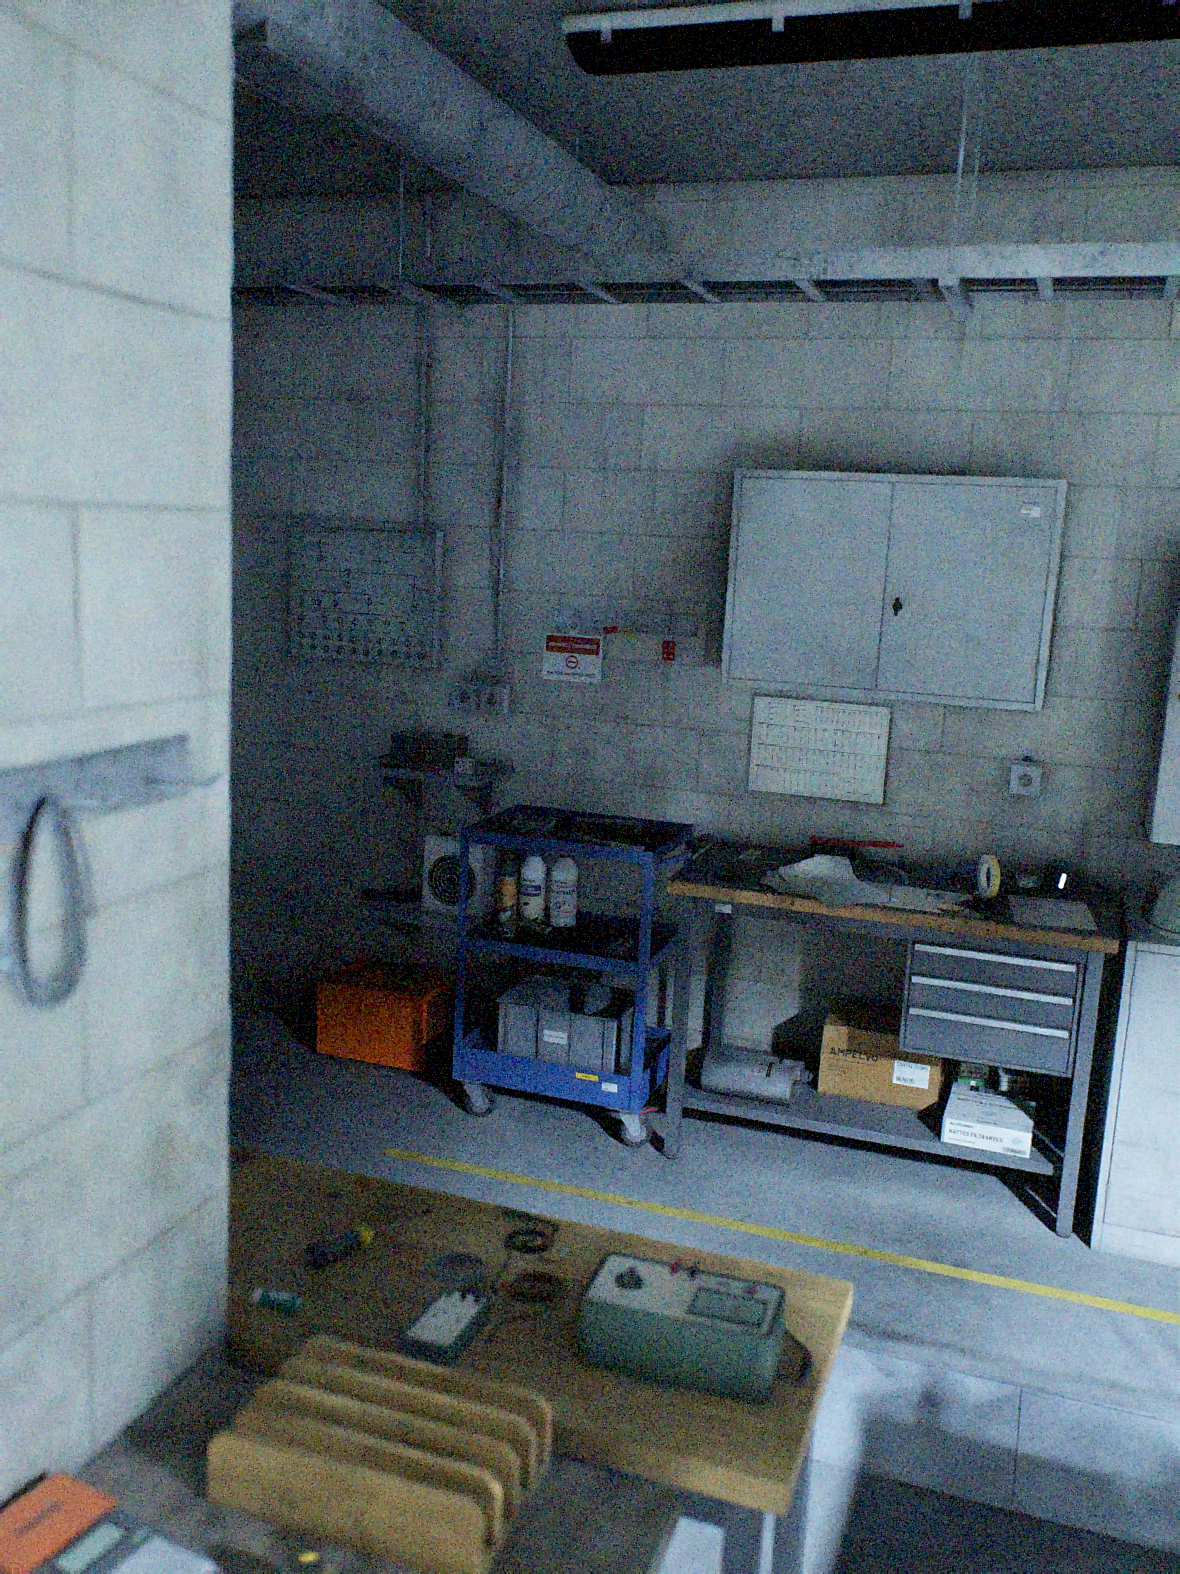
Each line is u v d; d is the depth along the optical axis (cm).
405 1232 197.3
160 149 135.5
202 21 139.5
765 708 431.0
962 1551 252.3
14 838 126.4
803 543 390.2
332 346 462.6
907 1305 333.6
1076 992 360.6
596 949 421.0
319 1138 408.0
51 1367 139.2
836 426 411.8
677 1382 164.1
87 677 133.5
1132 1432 288.8
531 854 444.2
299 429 471.3
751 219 411.1
